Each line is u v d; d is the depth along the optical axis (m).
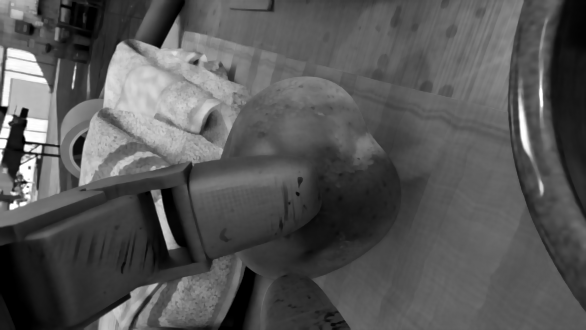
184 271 0.099
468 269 0.127
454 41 0.142
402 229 0.151
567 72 0.051
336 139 0.123
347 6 0.195
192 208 0.095
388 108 0.164
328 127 0.124
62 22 10.153
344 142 0.125
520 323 0.113
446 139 0.139
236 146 0.133
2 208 1.553
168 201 0.108
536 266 0.111
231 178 0.096
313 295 0.085
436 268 0.137
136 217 0.089
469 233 0.128
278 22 0.252
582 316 0.100
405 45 0.161
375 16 0.178
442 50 0.146
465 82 0.137
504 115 0.123
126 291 0.086
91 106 0.472
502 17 0.127
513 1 0.125
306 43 0.222
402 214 0.152
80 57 10.879
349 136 0.129
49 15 10.384
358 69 0.184
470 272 0.127
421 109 0.150
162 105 0.255
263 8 0.265
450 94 0.141
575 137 0.051
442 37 0.146
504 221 0.120
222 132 0.253
